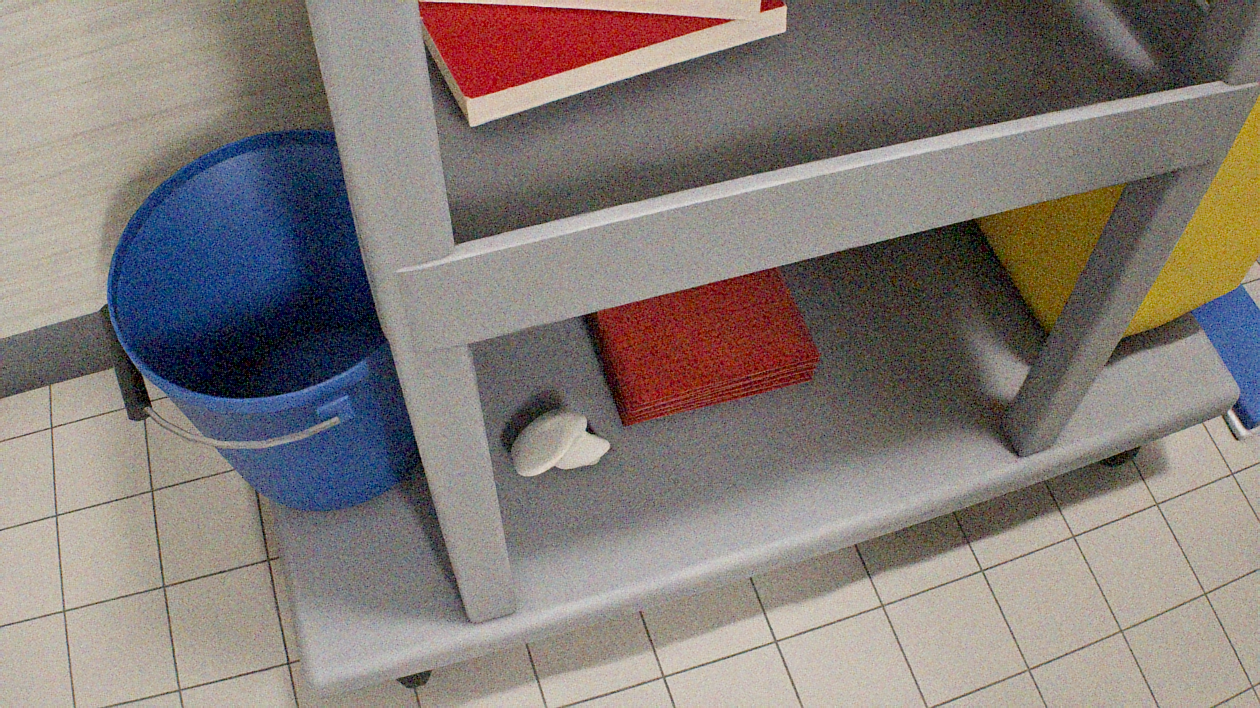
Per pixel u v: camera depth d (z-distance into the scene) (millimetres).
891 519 850
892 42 624
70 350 1049
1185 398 906
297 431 700
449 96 591
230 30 834
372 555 818
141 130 880
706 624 962
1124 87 612
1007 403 900
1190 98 534
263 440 707
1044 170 547
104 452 1038
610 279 509
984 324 943
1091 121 524
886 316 945
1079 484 1041
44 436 1045
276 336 902
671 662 943
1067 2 653
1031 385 824
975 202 551
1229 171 705
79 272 981
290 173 798
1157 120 541
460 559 696
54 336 1025
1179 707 917
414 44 371
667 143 574
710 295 913
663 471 862
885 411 894
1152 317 863
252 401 652
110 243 967
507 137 575
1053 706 921
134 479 1023
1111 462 1014
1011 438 874
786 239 526
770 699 926
